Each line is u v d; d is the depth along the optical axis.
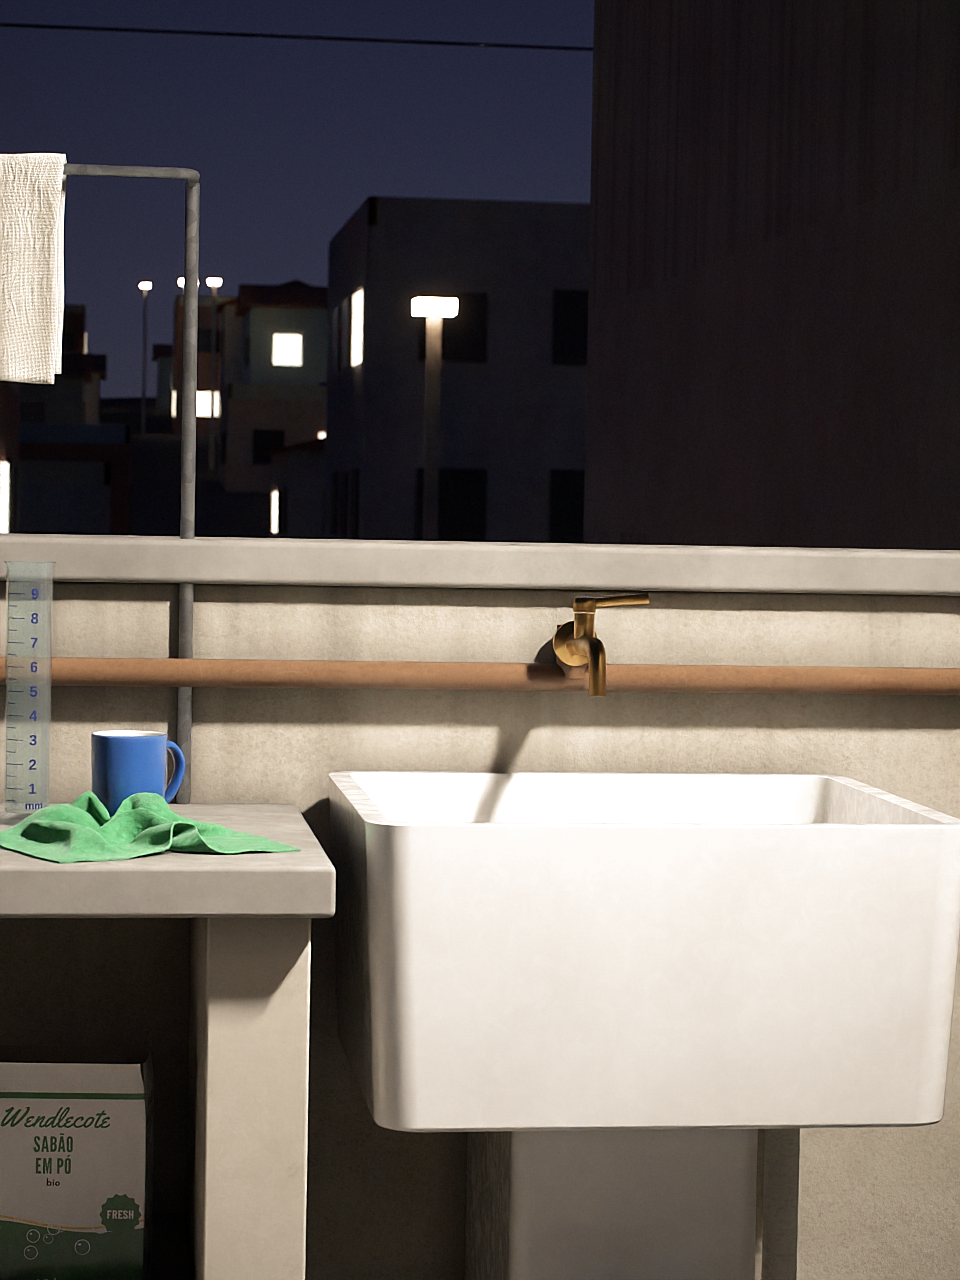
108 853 2.729
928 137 4.713
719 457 6.292
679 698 3.303
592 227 7.997
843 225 5.253
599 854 2.730
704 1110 2.768
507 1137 2.947
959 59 4.546
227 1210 2.736
